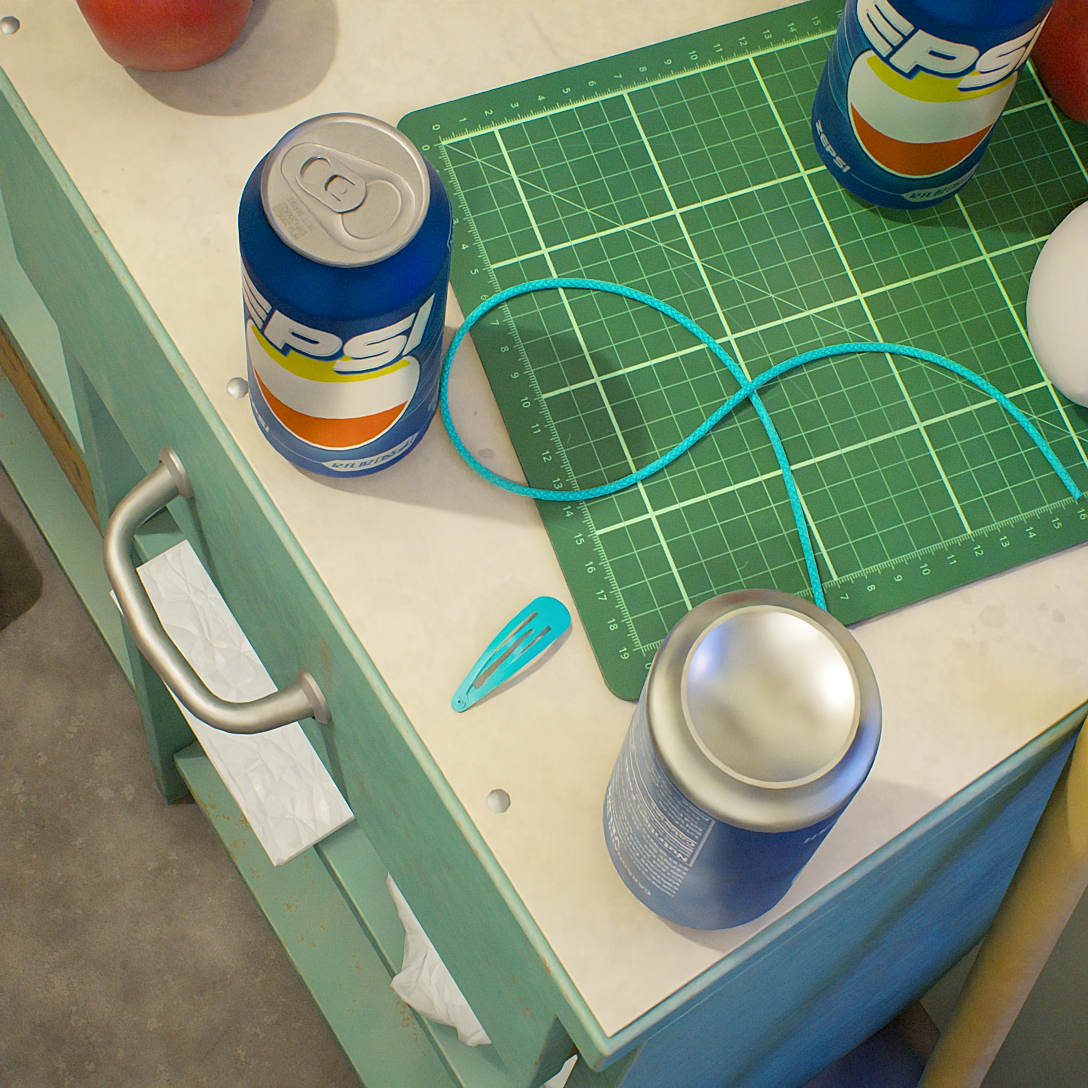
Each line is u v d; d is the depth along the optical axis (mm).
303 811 1122
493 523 704
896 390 734
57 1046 1528
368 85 766
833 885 669
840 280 749
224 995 1553
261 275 610
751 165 764
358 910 1119
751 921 660
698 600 697
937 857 773
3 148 816
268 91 761
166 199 740
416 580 694
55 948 1555
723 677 564
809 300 745
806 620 568
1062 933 1334
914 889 821
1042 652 705
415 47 774
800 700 565
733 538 706
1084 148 781
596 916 656
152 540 1188
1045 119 784
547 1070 773
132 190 740
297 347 627
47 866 1578
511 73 774
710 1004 702
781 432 723
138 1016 1542
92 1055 1528
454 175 751
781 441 722
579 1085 790
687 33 788
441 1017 1063
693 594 697
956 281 753
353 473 694
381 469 698
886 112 711
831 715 562
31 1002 1538
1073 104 752
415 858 763
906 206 751
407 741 676
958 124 709
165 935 1566
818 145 756
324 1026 1552
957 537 714
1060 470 725
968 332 746
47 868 1577
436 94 767
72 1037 1532
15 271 1246
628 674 684
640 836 608
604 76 773
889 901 797
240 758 1130
